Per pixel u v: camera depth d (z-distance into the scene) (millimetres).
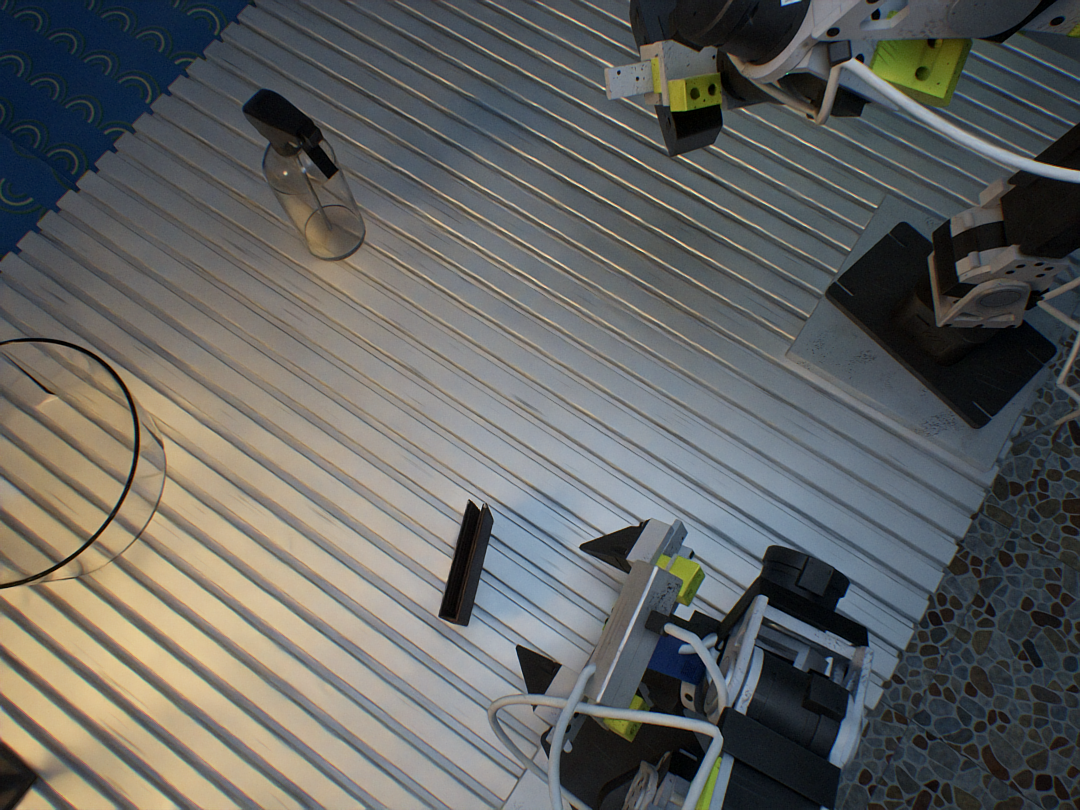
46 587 816
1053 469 1578
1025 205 656
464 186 948
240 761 762
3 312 922
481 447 851
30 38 1233
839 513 823
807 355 860
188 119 983
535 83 1002
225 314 903
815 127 973
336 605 804
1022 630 1487
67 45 1228
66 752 778
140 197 965
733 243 919
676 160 964
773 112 971
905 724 1442
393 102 986
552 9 1025
